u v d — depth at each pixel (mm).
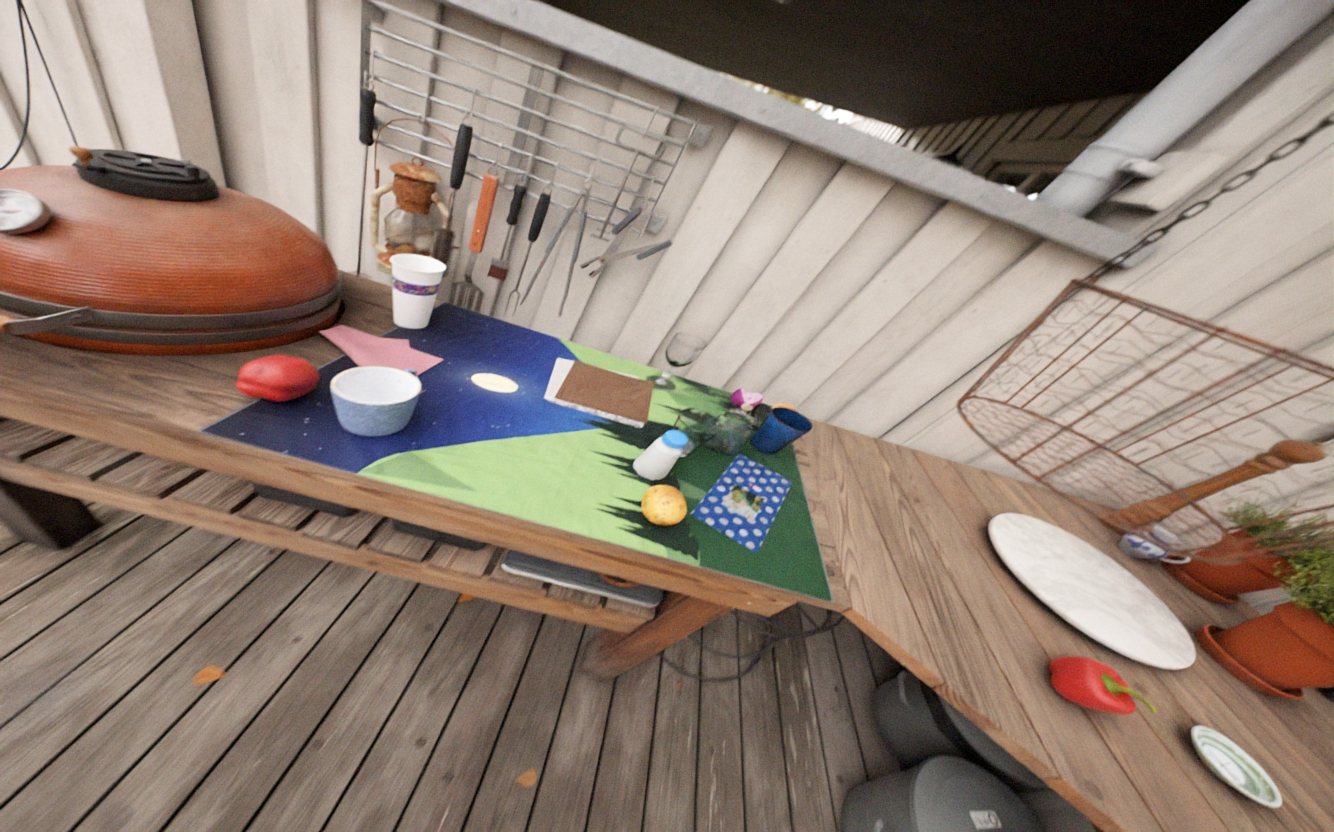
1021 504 1105
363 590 1188
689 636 1240
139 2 782
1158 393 1037
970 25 1951
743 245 1047
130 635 962
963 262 1011
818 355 1201
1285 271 850
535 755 1009
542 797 953
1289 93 813
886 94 3557
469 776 944
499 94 885
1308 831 568
